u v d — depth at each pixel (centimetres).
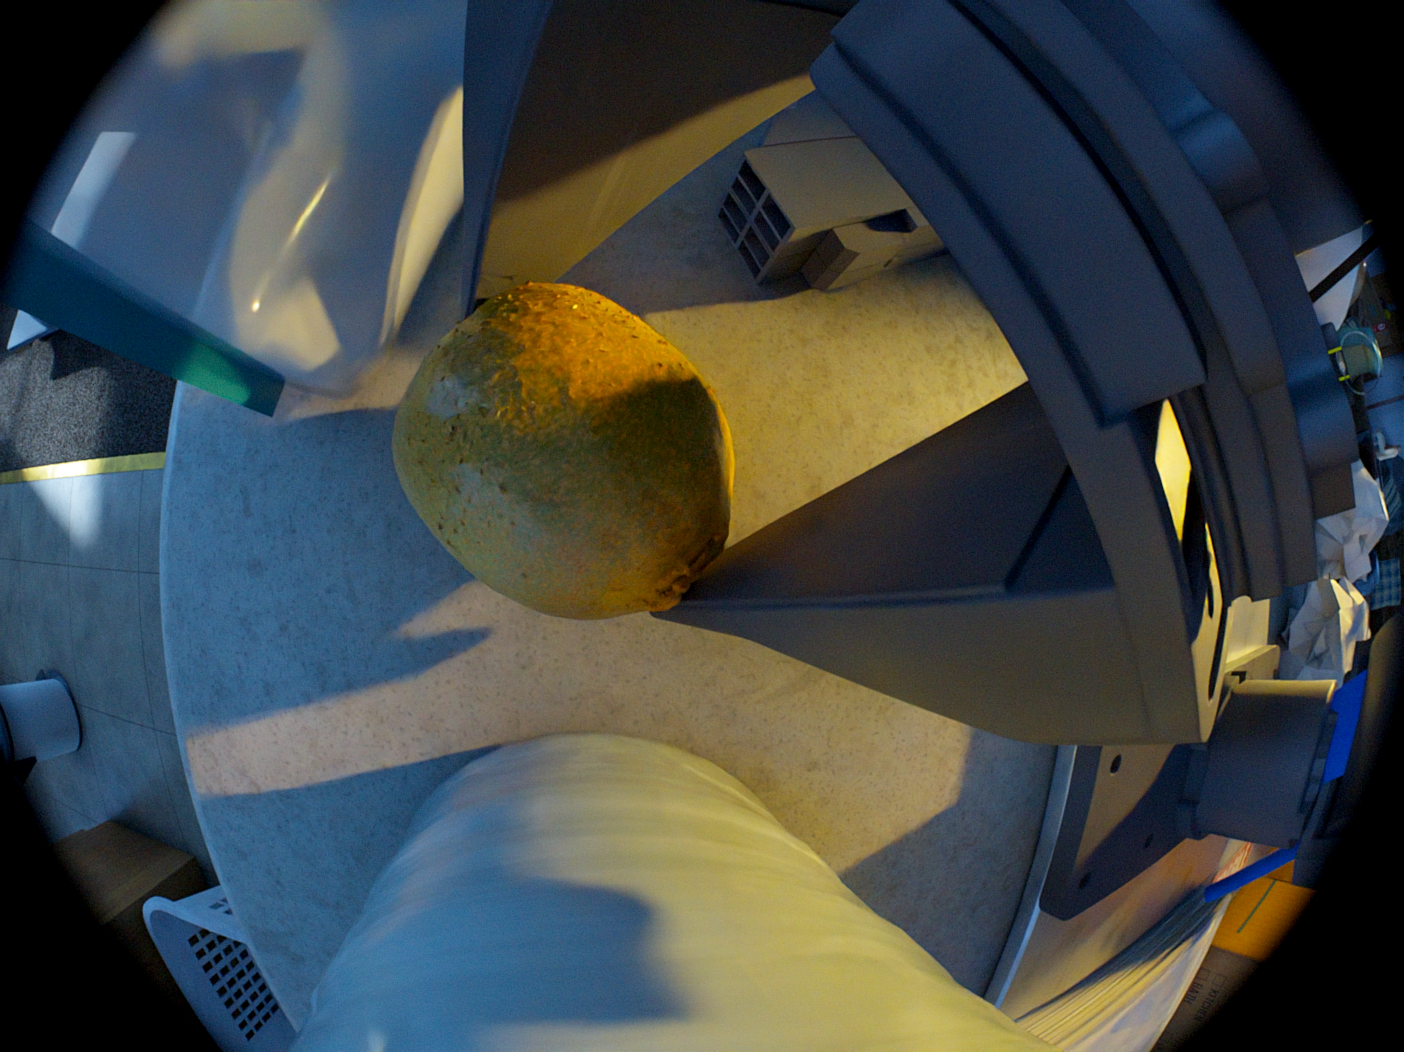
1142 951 11.9
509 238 7.3
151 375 67.9
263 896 7.8
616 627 10.9
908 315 13.5
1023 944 11.0
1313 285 17.5
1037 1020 10.8
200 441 9.2
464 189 6.5
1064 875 10.6
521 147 5.5
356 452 10.2
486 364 6.9
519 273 8.5
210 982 35.8
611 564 7.2
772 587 6.9
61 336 58.5
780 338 12.6
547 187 6.7
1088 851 10.6
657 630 11.1
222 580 9.0
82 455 60.4
